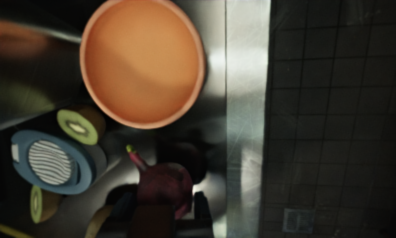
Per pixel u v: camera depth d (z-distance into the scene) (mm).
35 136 239
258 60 260
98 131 222
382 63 955
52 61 174
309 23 961
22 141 245
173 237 121
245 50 259
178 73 210
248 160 301
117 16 181
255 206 321
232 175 312
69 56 191
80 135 234
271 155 1179
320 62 1000
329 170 1146
